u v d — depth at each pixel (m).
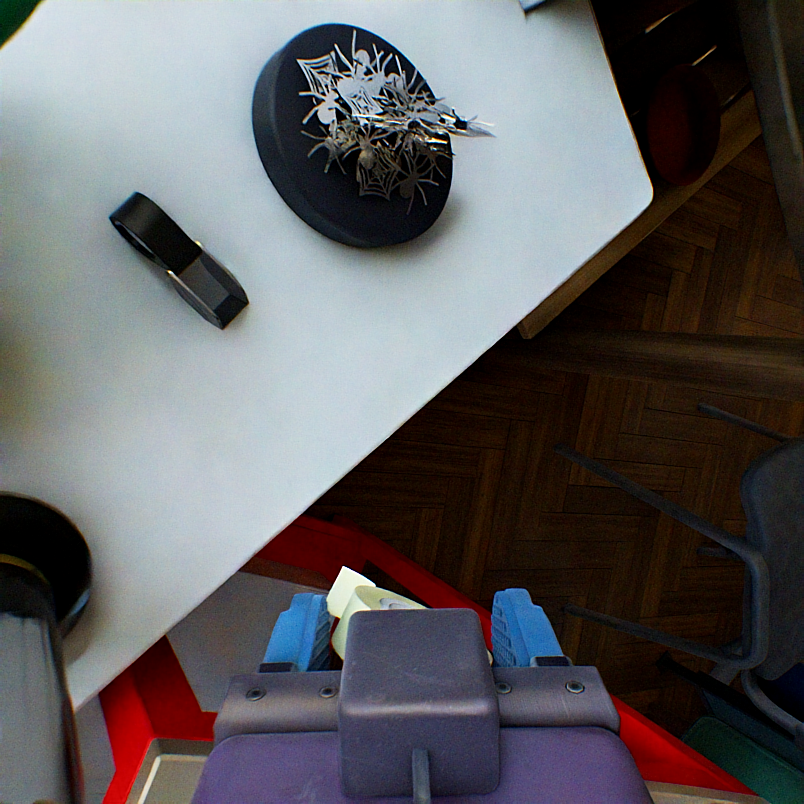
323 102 0.284
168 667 0.392
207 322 0.308
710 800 0.537
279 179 0.303
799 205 0.480
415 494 1.395
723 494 1.931
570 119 0.395
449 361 0.379
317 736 0.152
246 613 0.970
